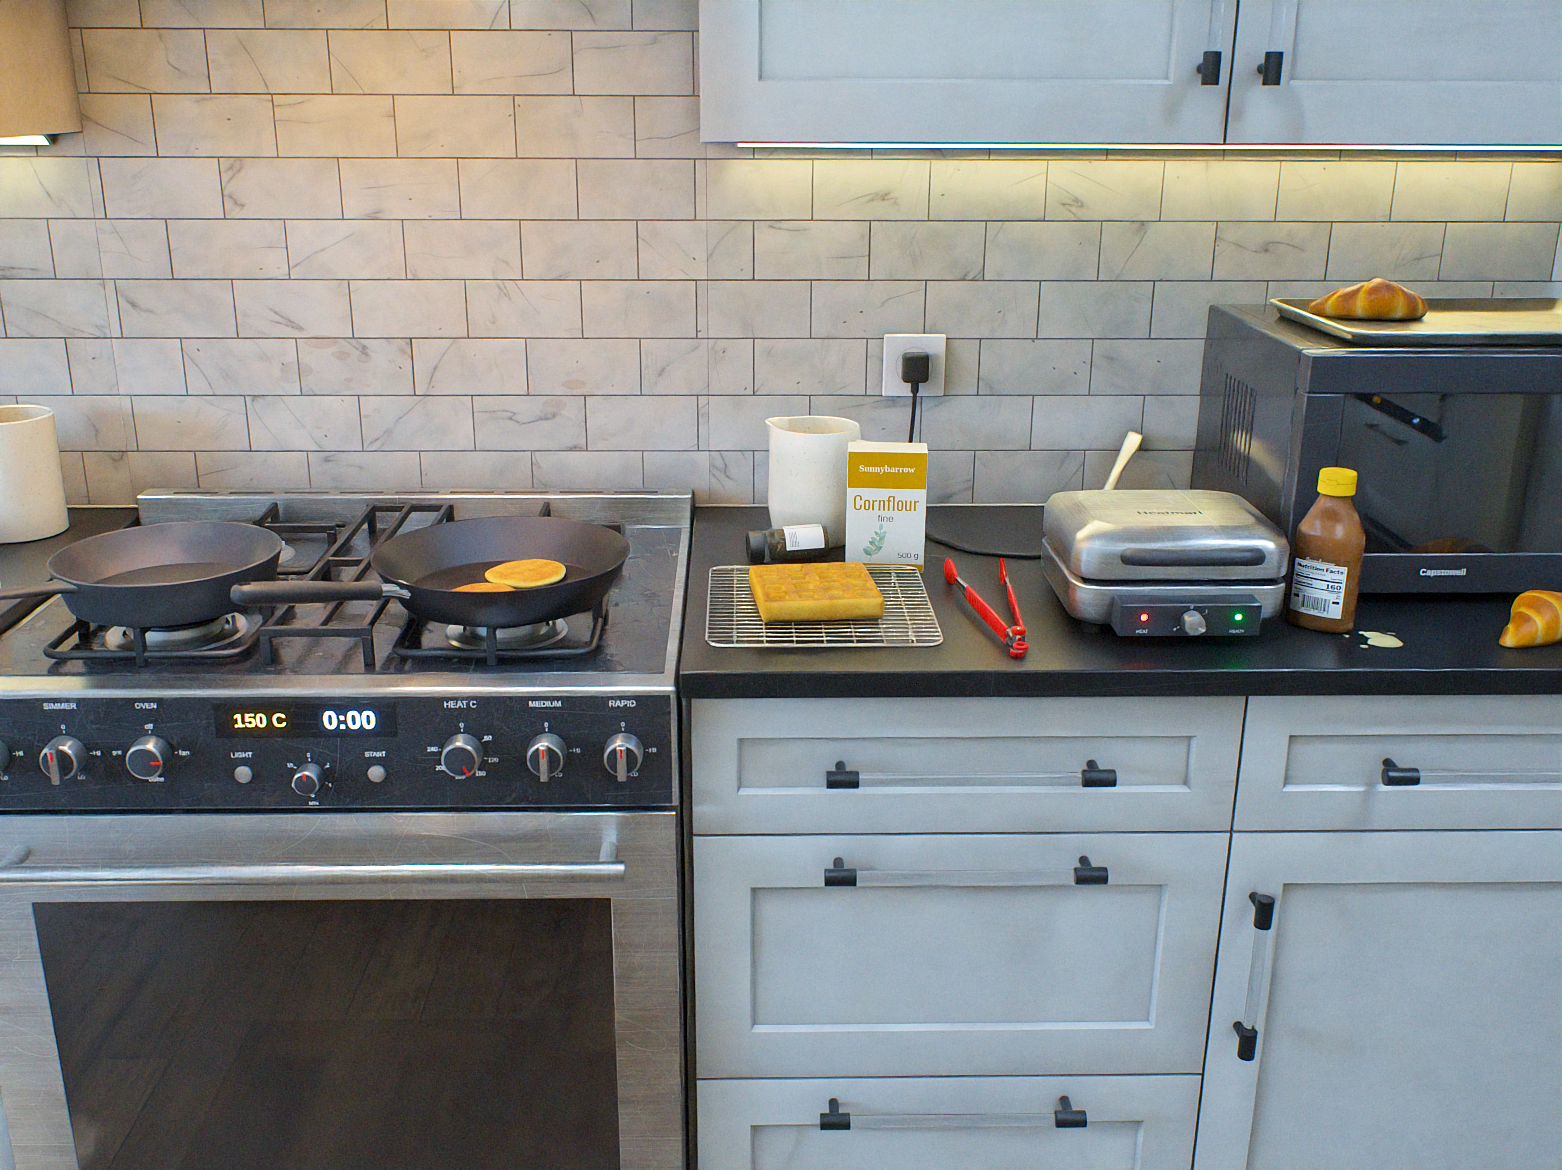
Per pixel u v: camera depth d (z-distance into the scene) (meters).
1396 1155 1.782
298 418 2.068
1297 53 1.623
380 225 1.987
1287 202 2.002
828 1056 1.711
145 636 1.572
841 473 1.894
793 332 2.044
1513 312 1.915
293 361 2.043
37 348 2.029
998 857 1.632
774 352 2.053
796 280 2.023
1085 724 1.583
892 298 2.032
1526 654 1.586
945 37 1.610
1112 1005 1.705
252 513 2.059
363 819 1.566
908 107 1.626
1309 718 1.586
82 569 1.674
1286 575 1.718
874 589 1.646
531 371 2.054
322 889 1.591
